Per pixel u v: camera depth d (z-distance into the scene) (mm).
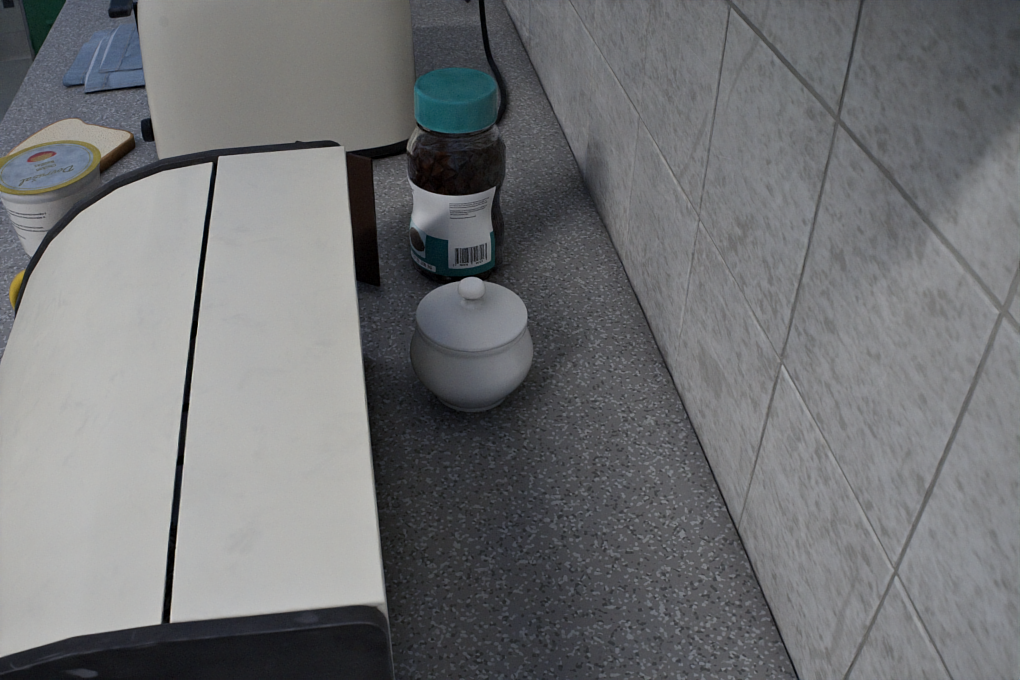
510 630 587
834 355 492
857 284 462
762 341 583
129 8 915
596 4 883
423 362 702
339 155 645
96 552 402
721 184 625
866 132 438
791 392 549
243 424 454
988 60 343
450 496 668
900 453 434
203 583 385
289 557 396
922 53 385
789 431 556
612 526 649
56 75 1176
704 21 622
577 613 597
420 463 690
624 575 619
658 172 753
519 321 700
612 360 777
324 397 469
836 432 497
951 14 361
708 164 644
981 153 354
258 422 455
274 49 908
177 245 572
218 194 607
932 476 409
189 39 885
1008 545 357
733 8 577
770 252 559
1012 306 345
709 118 633
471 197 790
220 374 480
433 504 662
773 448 581
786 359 552
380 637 380
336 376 480
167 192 620
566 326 808
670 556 631
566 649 577
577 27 959
